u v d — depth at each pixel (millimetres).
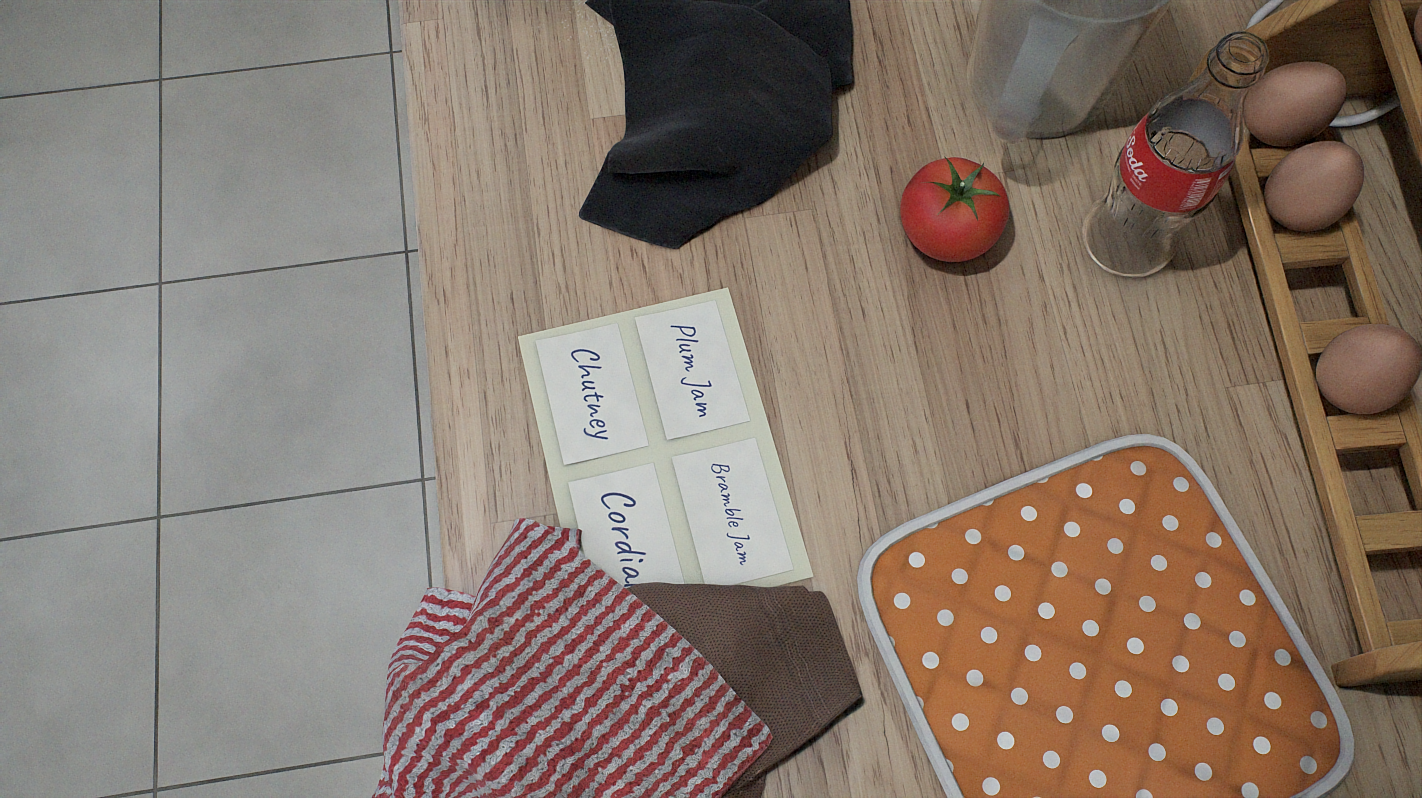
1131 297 713
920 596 641
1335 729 619
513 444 681
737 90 726
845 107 759
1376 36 697
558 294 714
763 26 738
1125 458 669
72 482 1626
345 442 1645
